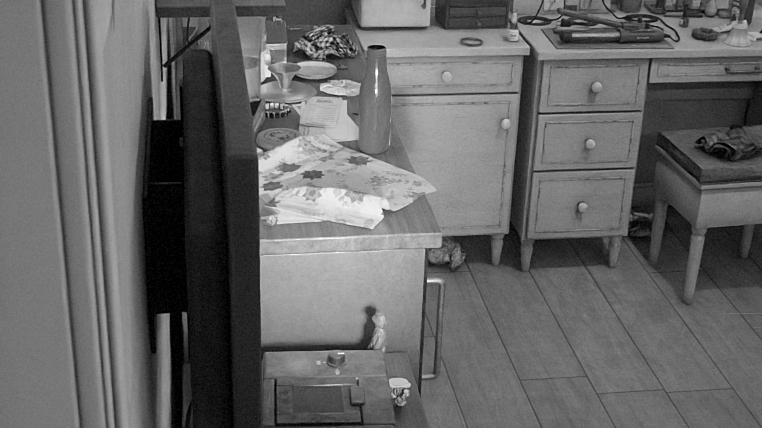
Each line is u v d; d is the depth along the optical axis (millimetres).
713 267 3977
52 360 547
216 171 1332
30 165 506
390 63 3541
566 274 3900
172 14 2021
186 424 1396
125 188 1019
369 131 2502
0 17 478
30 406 556
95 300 548
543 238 3840
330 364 2034
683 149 3662
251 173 1098
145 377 1244
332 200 2286
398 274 2229
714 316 3684
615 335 3564
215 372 1254
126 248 1002
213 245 1191
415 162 3692
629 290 3816
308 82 2923
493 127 3681
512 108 3663
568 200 3772
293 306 2225
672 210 4371
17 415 557
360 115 2504
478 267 3925
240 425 1215
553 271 3916
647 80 3650
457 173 3730
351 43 3126
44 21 487
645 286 3844
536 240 4116
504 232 3846
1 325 536
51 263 527
